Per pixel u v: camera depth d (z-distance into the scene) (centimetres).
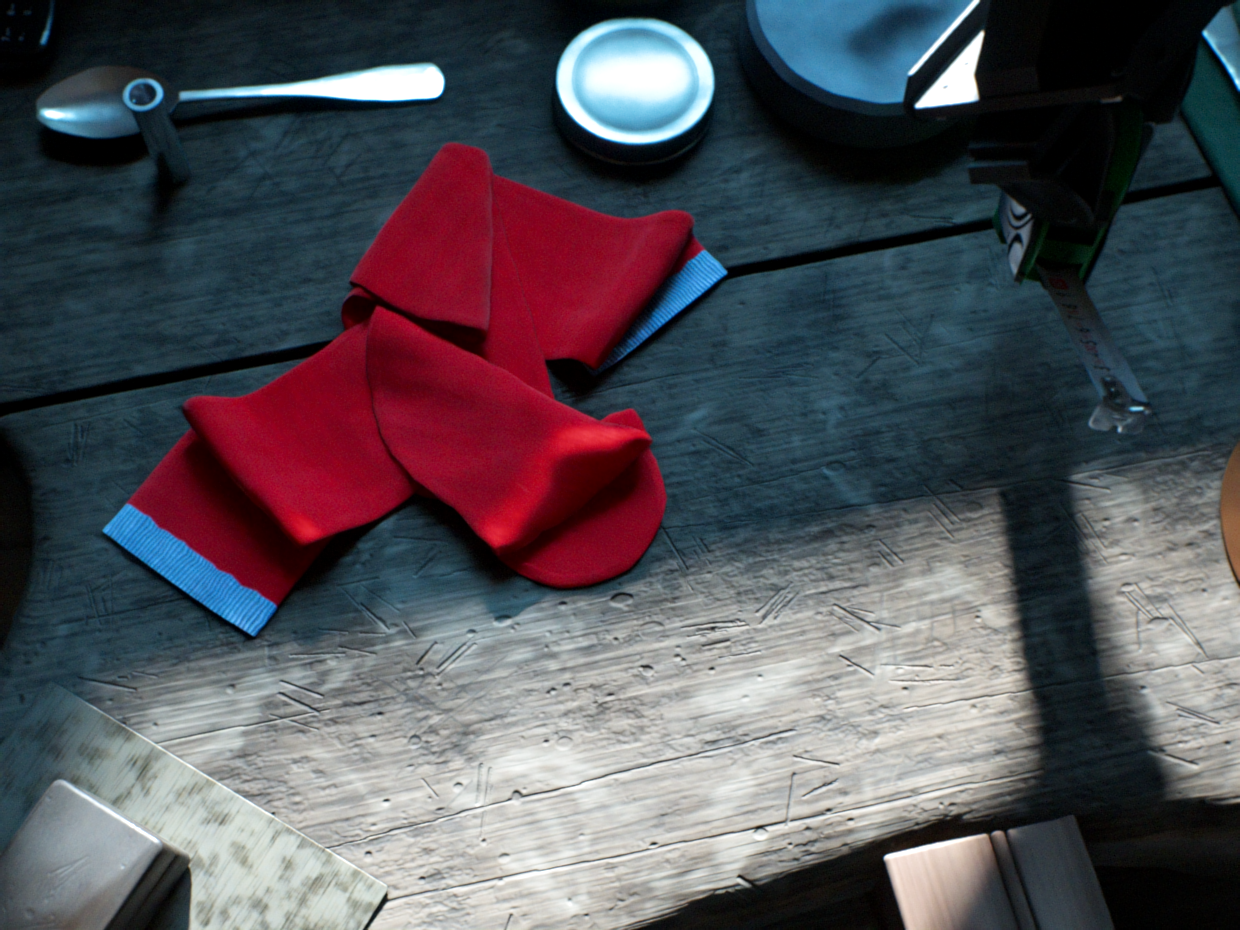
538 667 49.3
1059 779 48.1
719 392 53.1
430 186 54.2
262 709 48.7
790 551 50.9
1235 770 48.2
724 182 56.4
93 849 42.9
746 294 54.6
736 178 56.5
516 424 50.5
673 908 46.5
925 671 49.4
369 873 46.8
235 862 46.7
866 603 50.2
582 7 59.5
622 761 48.2
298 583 50.3
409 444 51.5
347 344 53.0
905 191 56.3
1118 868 126.9
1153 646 49.7
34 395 52.9
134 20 59.1
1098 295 54.7
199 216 55.7
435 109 57.6
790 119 56.7
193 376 53.8
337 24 59.1
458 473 50.8
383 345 51.8
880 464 52.1
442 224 53.3
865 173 56.6
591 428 49.9
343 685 49.0
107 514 51.2
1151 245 55.6
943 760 48.3
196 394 52.9
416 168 56.6
